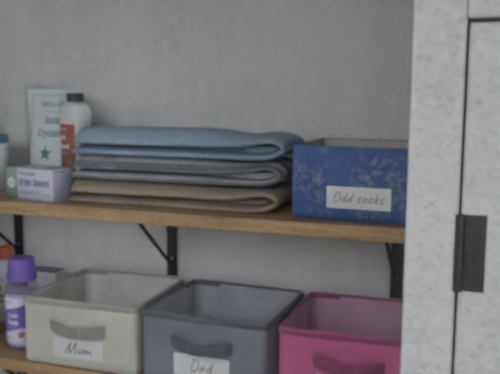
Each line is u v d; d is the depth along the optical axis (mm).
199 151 1300
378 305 1407
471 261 633
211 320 1278
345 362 1206
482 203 625
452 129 621
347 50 1389
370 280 1433
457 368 651
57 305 1387
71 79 1604
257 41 1447
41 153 1546
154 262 1594
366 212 1183
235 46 1464
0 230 1725
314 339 1219
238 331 1263
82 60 1589
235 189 1298
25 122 1660
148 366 1340
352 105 1399
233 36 1463
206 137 1293
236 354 1270
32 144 1568
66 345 1392
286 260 1488
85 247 1650
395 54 1359
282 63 1436
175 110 1528
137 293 1589
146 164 1336
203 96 1502
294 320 1318
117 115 1577
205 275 1555
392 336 1407
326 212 1208
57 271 1603
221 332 1276
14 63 1650
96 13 1562
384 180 1165
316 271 1469
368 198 1178
